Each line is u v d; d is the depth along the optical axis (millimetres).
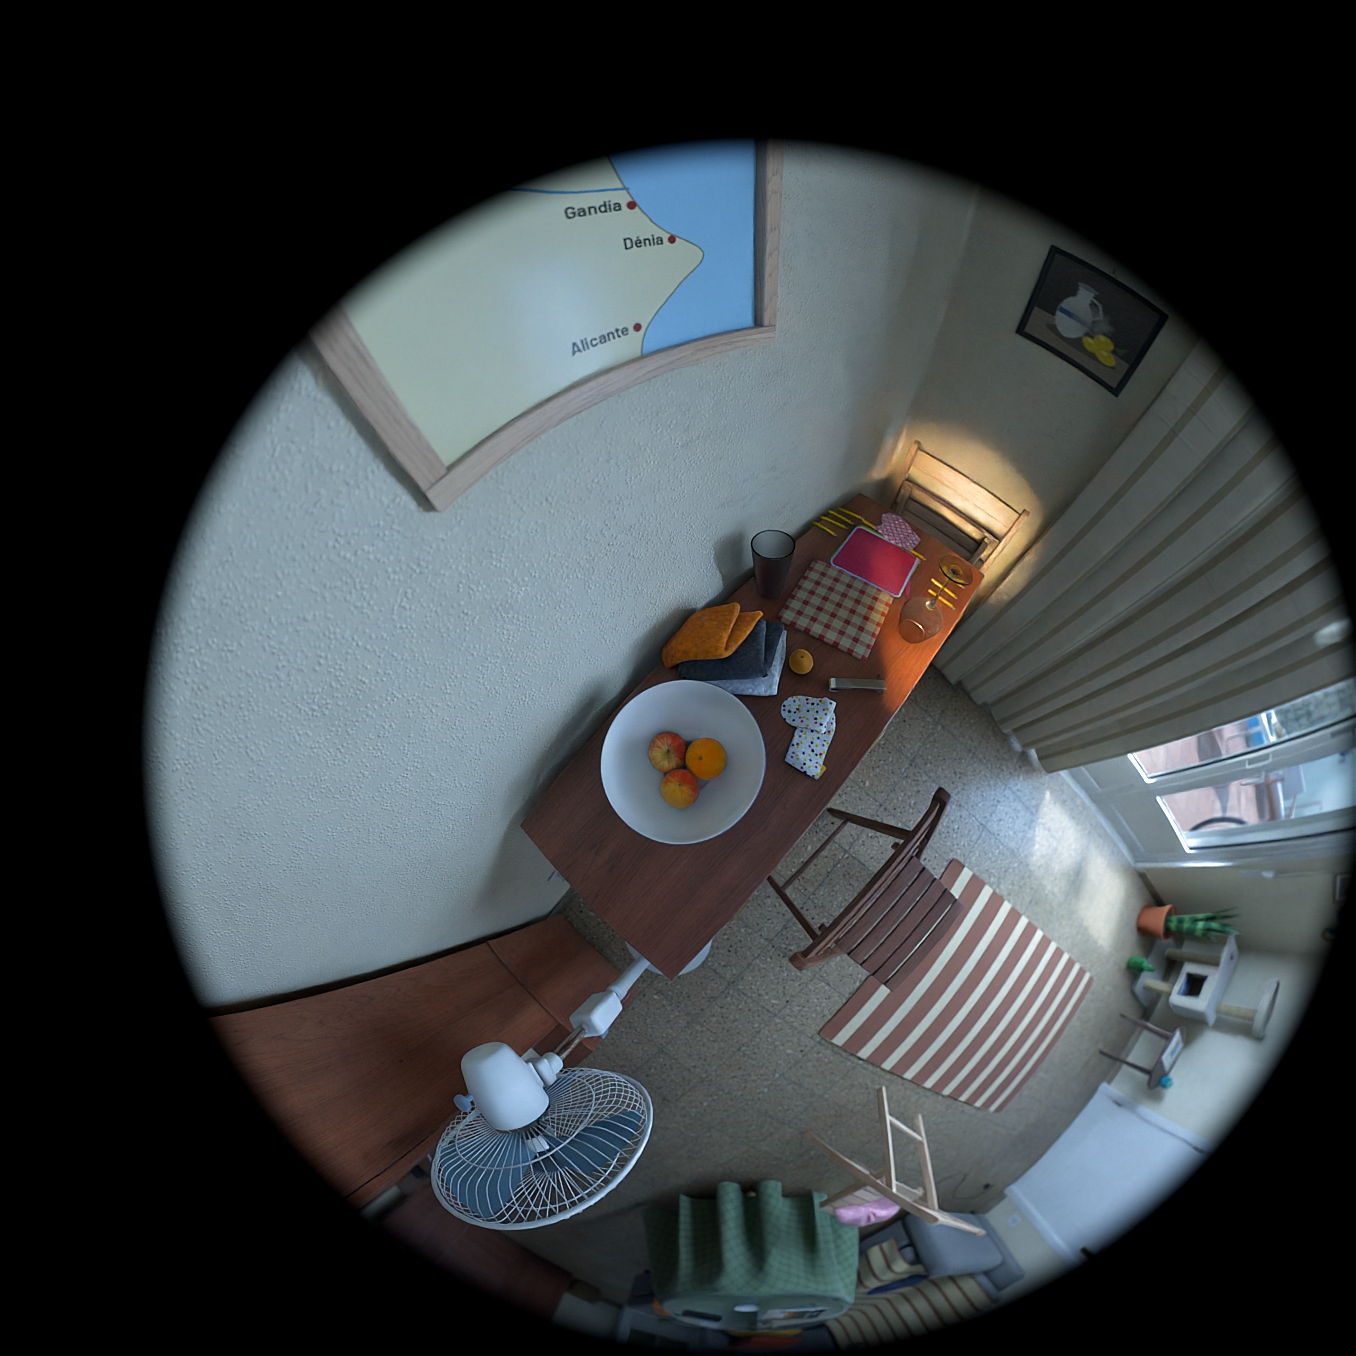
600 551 418
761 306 213
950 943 1264
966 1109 1011
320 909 234
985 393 503
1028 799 1419
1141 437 247
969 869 1348
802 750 670
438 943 599
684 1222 643
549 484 279
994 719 1515
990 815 1404
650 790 628
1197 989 664
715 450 422
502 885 766
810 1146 1001
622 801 583
